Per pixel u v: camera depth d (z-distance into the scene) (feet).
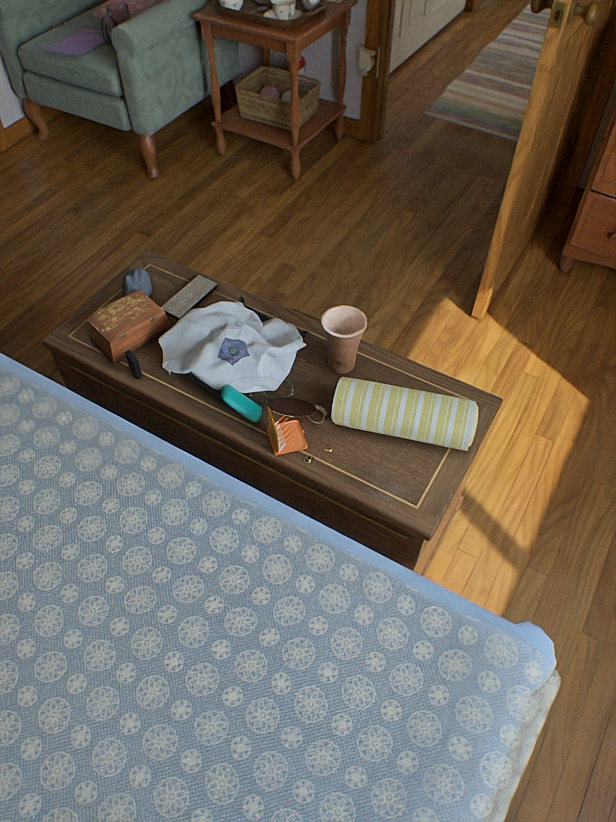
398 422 3.940
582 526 5.500
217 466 4.596
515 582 5.192
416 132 9.449
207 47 7.808
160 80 7.766
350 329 4.342
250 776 2.484
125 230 7.977
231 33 7.531
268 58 8.913
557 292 7.319
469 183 8.642
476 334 6.898
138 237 7.891
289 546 3.071
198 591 2.936
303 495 4.206
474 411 3.907
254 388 4.244
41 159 8.993
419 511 3.810
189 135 9.369
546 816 4.168
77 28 8.323
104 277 7.440
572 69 5.724
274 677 2.712
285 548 3.080
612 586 5.166
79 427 3.489
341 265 7.576
